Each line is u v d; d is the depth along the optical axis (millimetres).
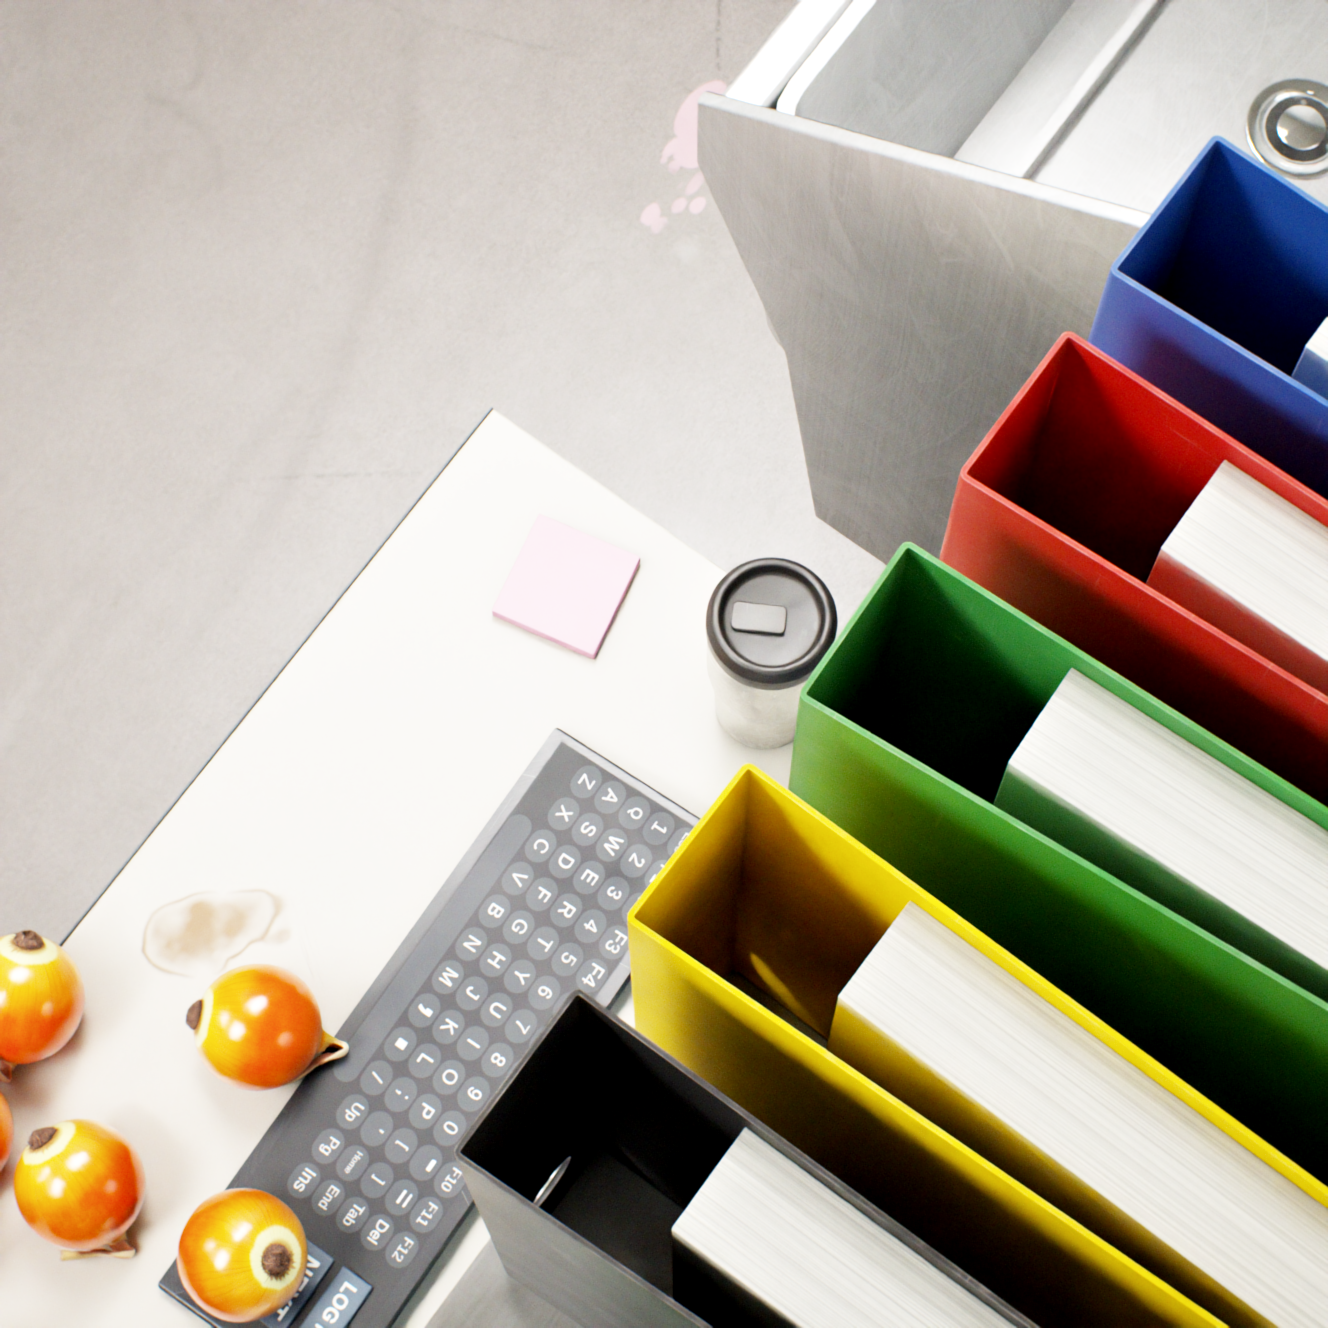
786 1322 937
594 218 2962
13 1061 1908
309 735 2016
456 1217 1896
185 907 1979
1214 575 996
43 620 2835
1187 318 1011
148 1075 1946
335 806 2001
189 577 2847
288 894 1983
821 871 1009
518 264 2947
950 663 1056
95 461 2884
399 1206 1901
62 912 2748
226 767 2009
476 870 1975
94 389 2907
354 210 2965
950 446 2097
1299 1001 946
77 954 1970
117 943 1973
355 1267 1889
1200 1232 929
